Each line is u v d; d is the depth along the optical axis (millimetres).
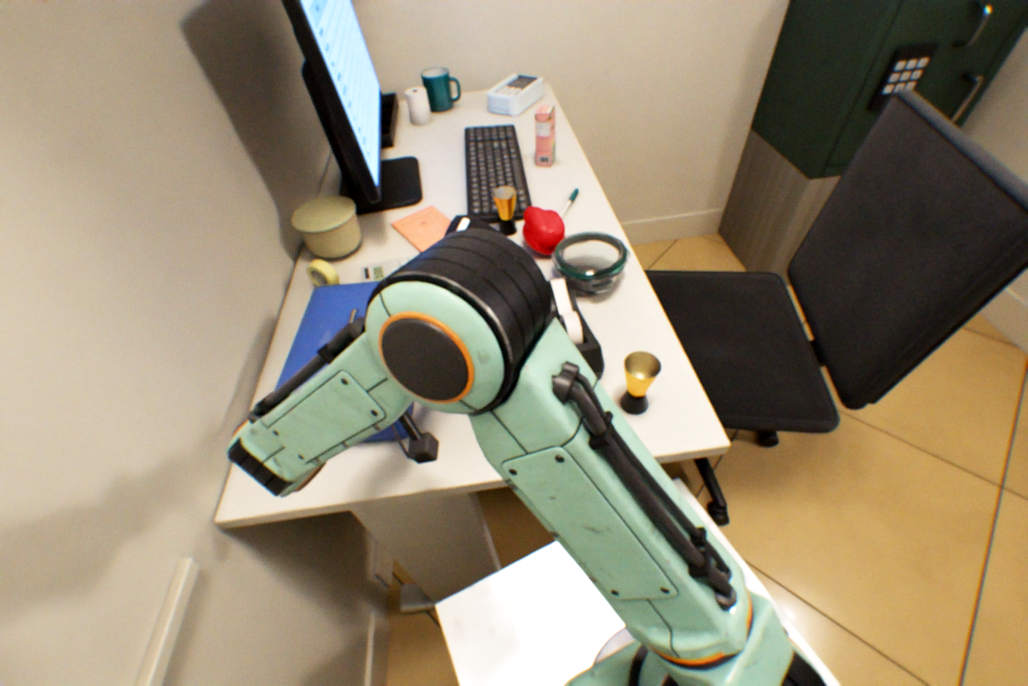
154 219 525
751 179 1706
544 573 599
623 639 505
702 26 1415
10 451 341
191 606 496
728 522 1163
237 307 668
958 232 639
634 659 378
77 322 410
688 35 1429
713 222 1967
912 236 726
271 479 311
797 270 1060
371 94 978
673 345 667
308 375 242
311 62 629
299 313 782
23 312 365
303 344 614
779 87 1483
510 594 586
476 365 167
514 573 602
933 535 1132
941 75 1216
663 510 197
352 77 809
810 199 1464
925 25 1119
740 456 1312
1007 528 1129
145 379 478
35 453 358
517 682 524
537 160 1049
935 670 960
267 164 830
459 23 1334
